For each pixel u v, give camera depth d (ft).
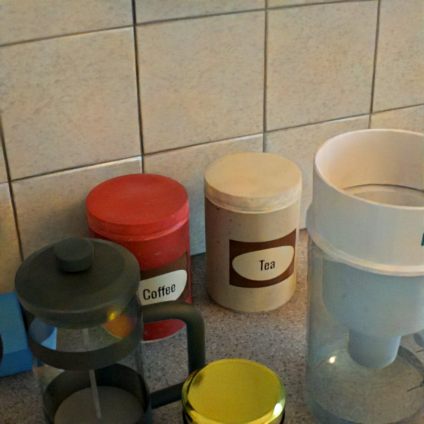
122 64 2.458
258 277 2.571
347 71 2.831
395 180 2.089
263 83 2.713
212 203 2.506
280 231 2.505
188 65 2.556
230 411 1.833
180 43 2.504
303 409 2.232
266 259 2.538
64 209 2.636
